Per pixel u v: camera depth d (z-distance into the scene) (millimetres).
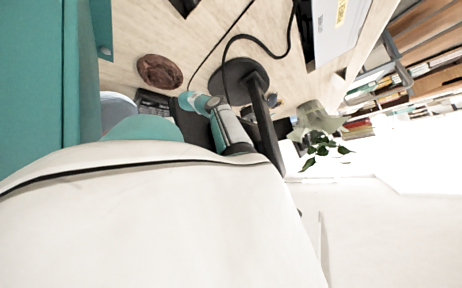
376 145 4614
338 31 238
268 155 268
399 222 3038
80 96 67
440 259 2098
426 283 1843
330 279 2176
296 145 999
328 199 4899
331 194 5251
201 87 313
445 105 3427
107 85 239
